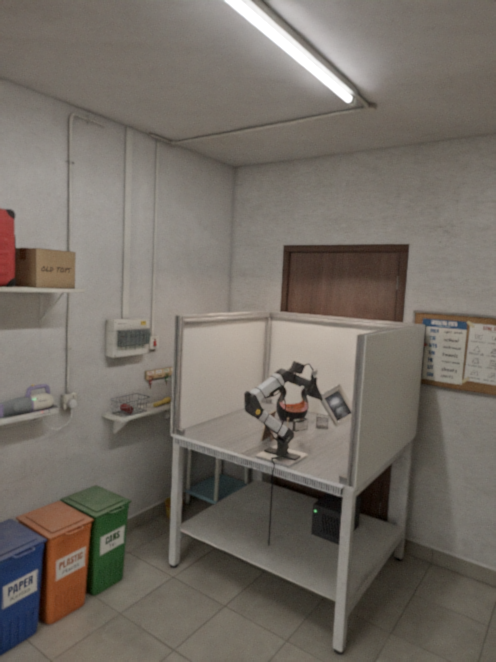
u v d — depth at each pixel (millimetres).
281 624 2527
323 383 3470
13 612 2265
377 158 3255
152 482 3519
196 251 3668
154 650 2313
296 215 3642
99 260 2950
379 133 2919
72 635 2386
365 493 3430
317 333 3476
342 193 3415
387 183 3223
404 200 3163
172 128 3015
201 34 1850
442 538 3132
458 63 1989
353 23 1723
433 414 3123
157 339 3368
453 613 2687
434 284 3078
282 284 3730
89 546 2652
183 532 2962
